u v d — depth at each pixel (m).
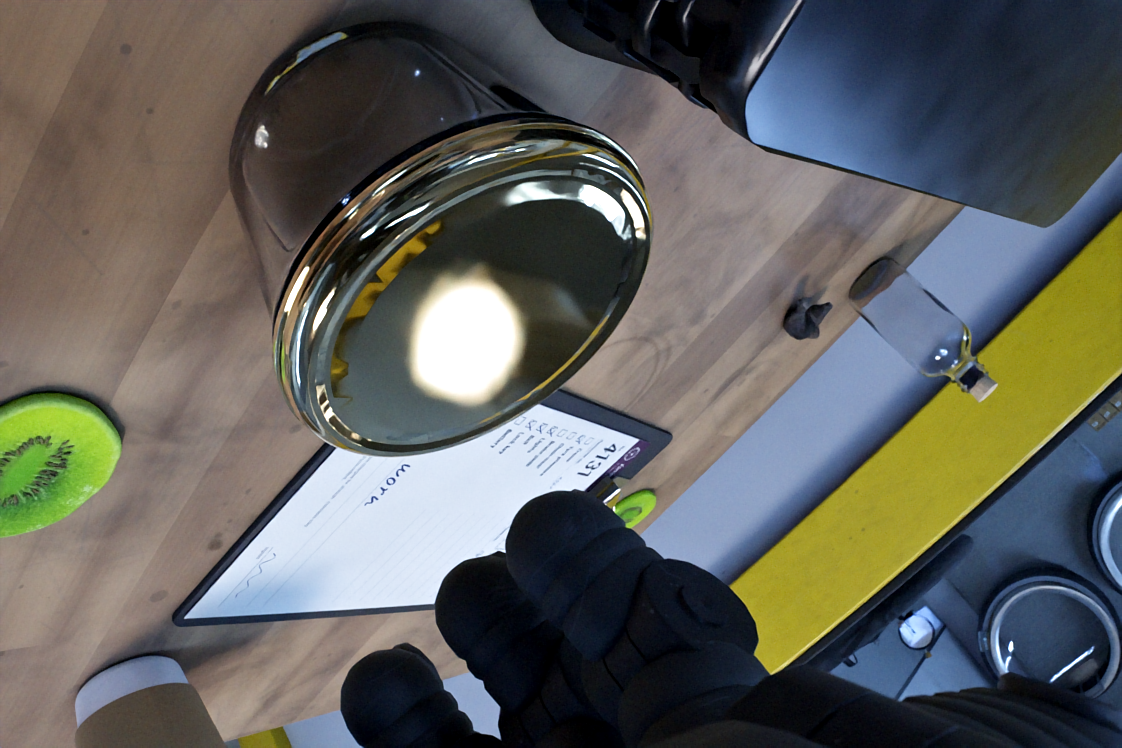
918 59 0.170
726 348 0.408
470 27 0.174
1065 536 3.666
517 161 0.121
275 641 0.352
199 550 0.263
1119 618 3.341
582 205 0.138
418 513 0.332
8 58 0.121
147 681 0.281
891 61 0.164
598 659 0.078
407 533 0.340
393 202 0.115
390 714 0.092
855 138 0.181
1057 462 3.732
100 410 0.188
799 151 0.170
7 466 0.179
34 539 0.208
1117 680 3.444
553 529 0.081
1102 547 3.407
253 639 0.338
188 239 0.171
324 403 0.137
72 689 0.278
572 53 0.198
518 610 0.093
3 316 0.154
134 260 0.166
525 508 0.086
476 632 0.092
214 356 0.202
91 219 0.152
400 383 0.146
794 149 0.168
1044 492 3.750
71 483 0.197
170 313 0.183
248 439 0.235
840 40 0.147
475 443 0.315
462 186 0.118
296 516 0.276
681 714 0.066
